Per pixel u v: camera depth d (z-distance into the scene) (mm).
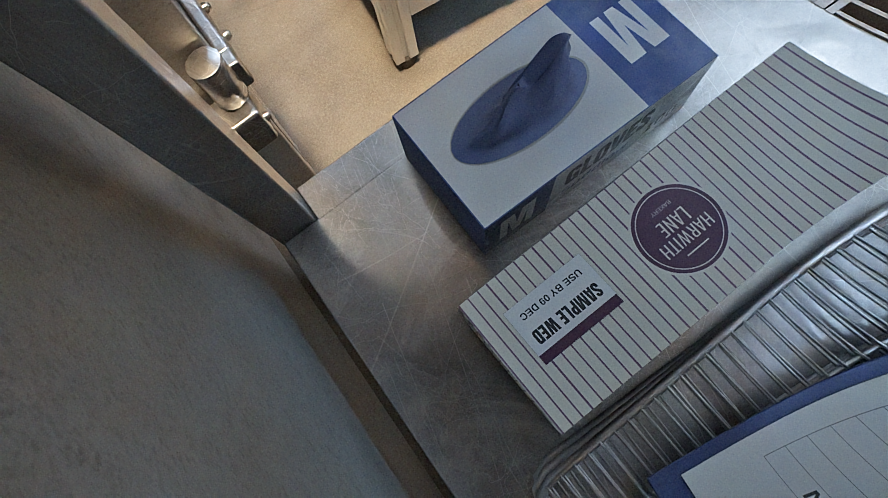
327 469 311
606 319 339
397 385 411
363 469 370
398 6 672
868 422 341
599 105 367
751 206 344
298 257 448
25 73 206
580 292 344
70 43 205
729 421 375
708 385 382
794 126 354
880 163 341
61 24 199
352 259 441
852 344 378
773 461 341
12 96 276
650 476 349
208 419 228
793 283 392
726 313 393
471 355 409
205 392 242
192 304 296
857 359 356
